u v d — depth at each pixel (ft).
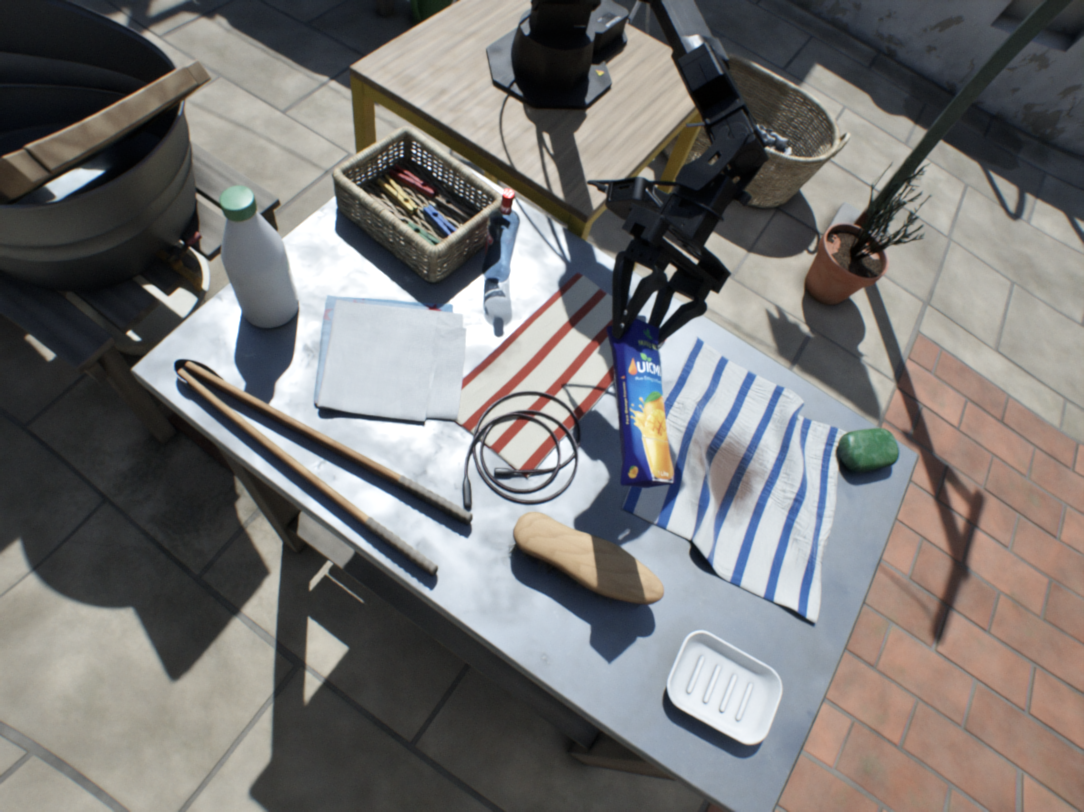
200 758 4.176
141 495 4.876
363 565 4.322
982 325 7.306
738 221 7.299
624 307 2.078
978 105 9.456
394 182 3.151
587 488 2.647
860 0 9.325
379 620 4.803
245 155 6.524
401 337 2.777
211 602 4.639
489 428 2.665
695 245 2.023
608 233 6.883
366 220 2.953
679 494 2.701
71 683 4.238
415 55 3.495
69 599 4.453
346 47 7.532
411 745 4.477
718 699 2.349
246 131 6.672
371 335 2.756
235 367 2.616
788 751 2.321
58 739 4.108
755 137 1.952
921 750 5.029
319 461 2.506
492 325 2.917
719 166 1.983
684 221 2.071
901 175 6.575
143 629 4.462
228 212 2.176
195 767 4.148
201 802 4.072
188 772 4.128
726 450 2.836
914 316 7.144
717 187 2.024
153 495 4.895
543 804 4.438
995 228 8.186
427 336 2.803
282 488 2.436
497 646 2.320
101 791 4.036
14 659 4.258
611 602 2.442
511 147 3.294
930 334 7.067
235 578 4.746
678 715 2.320
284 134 6.734
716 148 1.998
